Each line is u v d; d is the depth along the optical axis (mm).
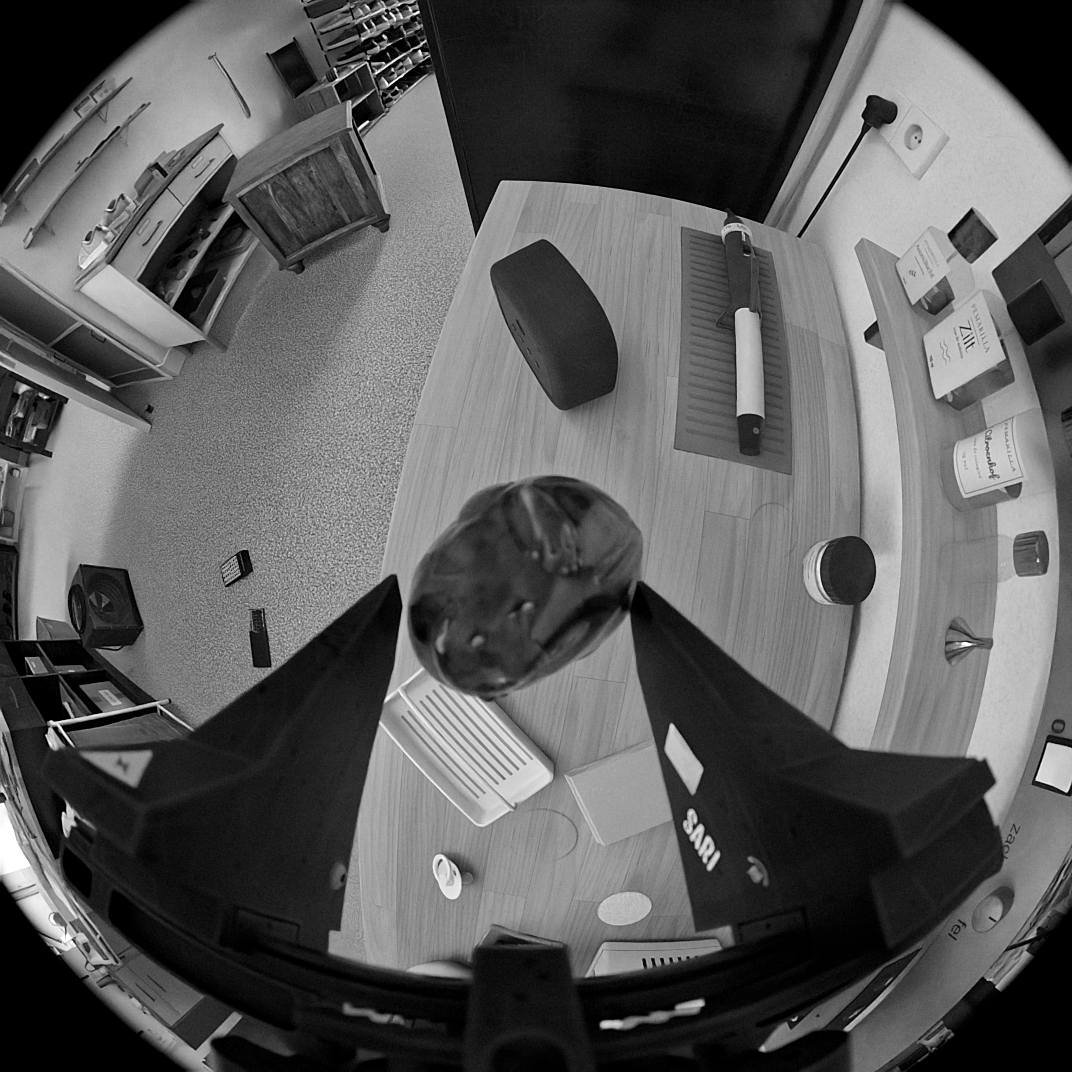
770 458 338
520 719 323
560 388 279
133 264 590
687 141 417
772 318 356
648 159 479
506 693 81
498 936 283
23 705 385
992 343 106
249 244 1112
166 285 866
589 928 290
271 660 1080
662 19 182
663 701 78
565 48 268
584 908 295
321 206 988
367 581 1099
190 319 1015
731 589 329
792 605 325
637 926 288
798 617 323
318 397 1177
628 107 373
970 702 148
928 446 169
